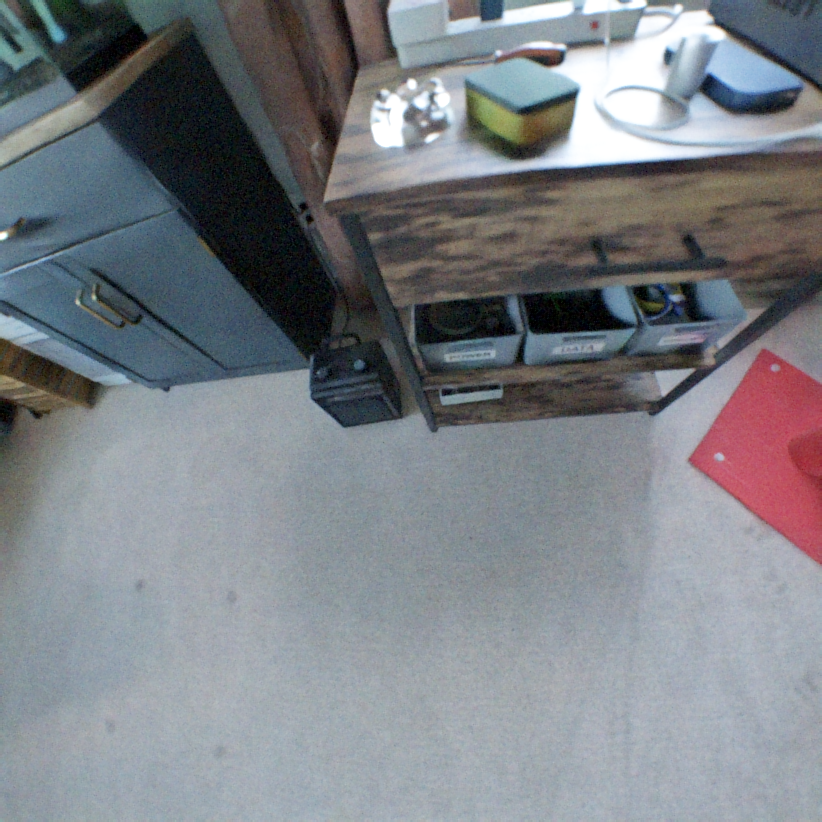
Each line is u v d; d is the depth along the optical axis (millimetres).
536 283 355
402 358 512
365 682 645
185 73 447
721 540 626
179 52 432
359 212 274
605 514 699
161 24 454
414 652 656
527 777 525
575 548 684
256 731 632
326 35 397
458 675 623
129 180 392
